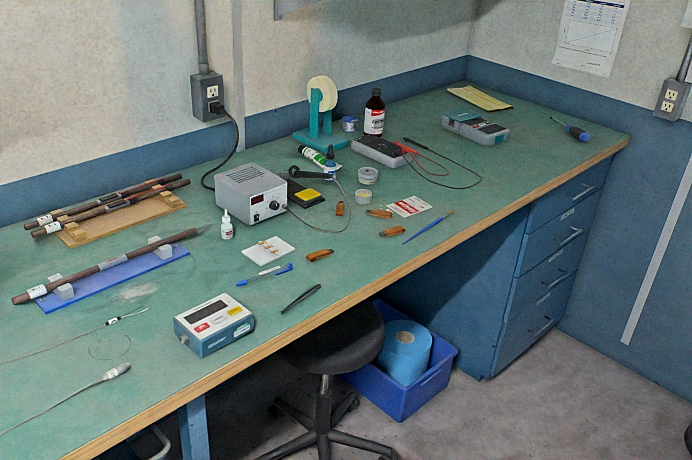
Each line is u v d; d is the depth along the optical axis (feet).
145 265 4.396
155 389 3.468
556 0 7.148
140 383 3.499
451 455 6.804
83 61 4.685
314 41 6.230
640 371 7.992
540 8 7.315
